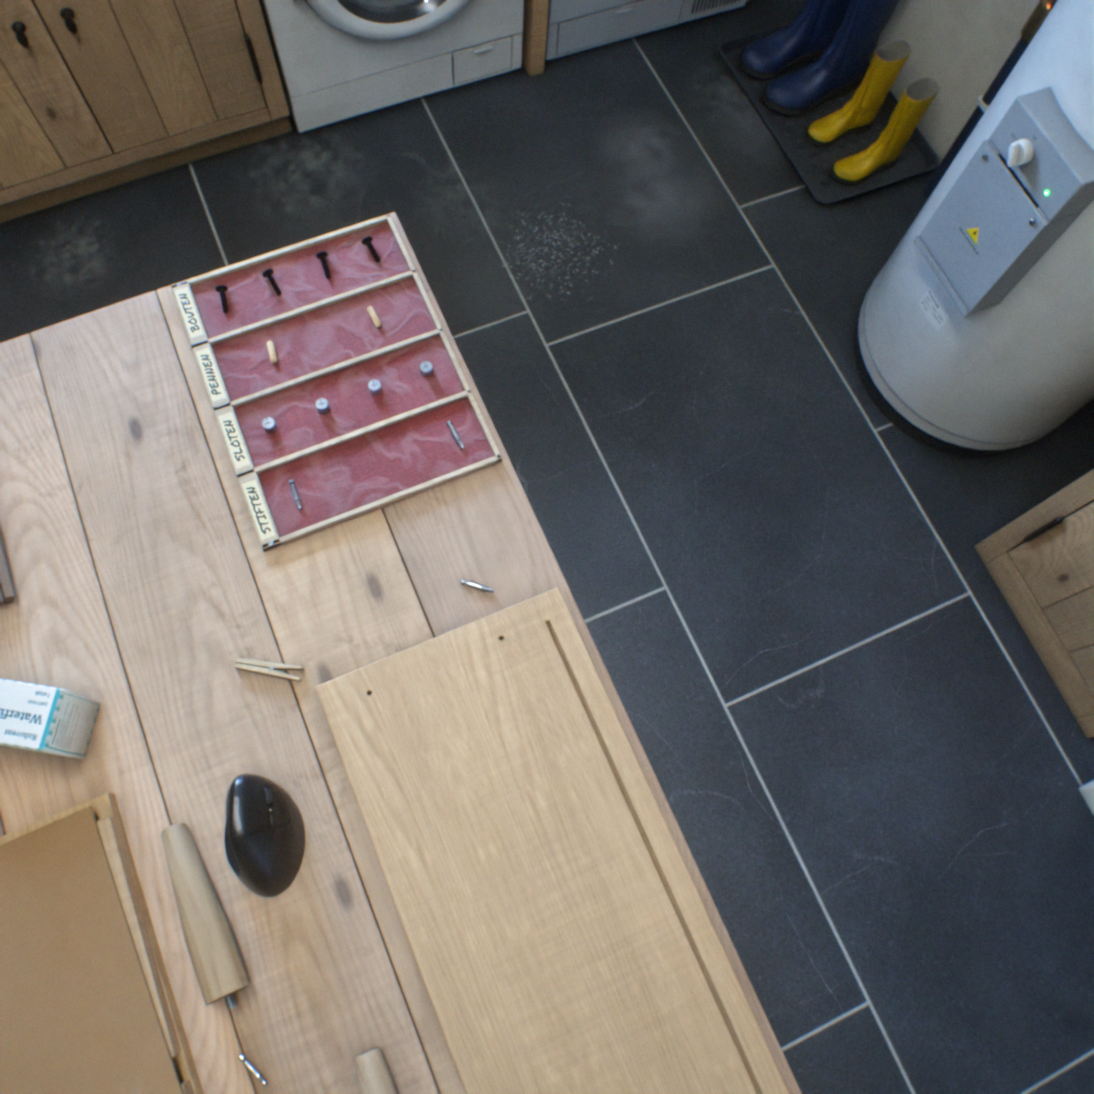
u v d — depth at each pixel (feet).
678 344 6.695
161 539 3.280
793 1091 2.795
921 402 6.083
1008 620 6.121
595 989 2.801
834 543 6.239
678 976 2.825
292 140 7.139
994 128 4.674
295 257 3.691
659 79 7.553
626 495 6.275
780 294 6.891
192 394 3.478
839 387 6.649
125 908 2.762
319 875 2.935
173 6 5.627
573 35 7.342
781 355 6.712
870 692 5.907
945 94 7.029
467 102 7.356
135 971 2.696
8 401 3.429
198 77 6.177
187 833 2.900
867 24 6.876
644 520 6.221
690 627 5.988
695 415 6.508
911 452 6.504
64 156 6.284
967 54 6.664
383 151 7.145
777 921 5.413
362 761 2.992
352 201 6.970
